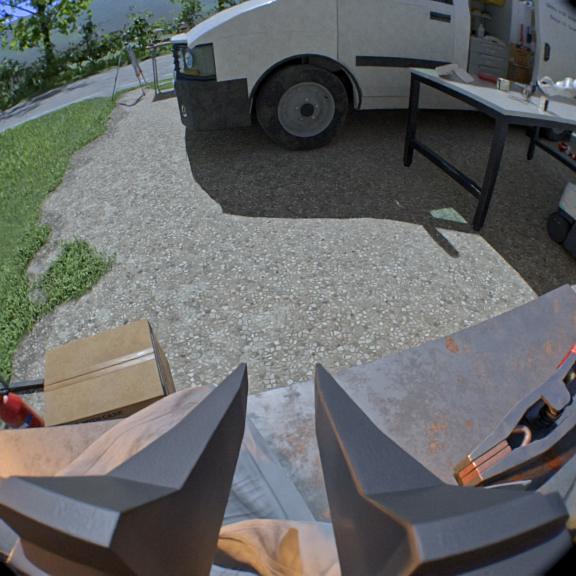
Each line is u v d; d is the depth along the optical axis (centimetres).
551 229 166.7
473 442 18.5
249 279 157.1
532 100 155.6
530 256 159.2
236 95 214.6
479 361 22.9
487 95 144.5
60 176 268.1
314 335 133.0
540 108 141.7
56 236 196.0
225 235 182.2
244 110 223.0
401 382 22.5
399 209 193.3
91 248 182.6
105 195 229.0
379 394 22.0
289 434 20.4
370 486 5.6
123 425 20.4
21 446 18.6
